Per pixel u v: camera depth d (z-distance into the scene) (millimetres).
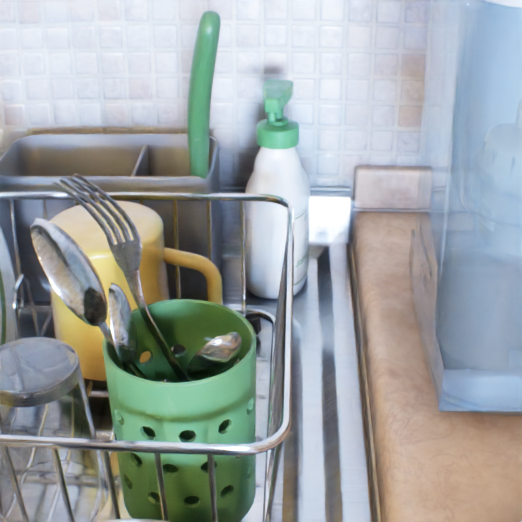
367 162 747
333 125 731
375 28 689
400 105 720
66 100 729
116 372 415
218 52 703
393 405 525
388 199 749
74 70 716
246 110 727
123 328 413
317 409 581
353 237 754
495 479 466
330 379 602
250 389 435
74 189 438
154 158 725
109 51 707
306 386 602
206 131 612
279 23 691
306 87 715
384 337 588
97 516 501
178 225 657
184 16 689
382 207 753
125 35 700
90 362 575
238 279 729
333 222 759
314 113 727
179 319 473
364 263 682
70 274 404
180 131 739
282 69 708
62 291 402
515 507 447
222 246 767
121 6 688
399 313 614
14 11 692
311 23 690
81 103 730
